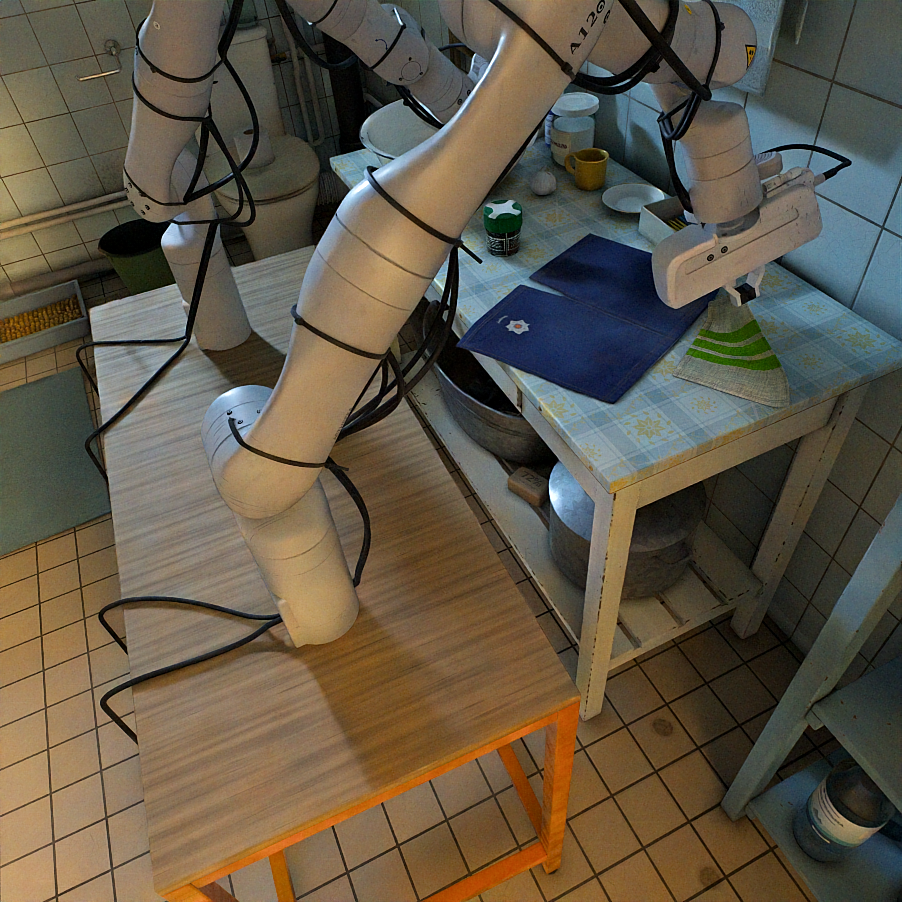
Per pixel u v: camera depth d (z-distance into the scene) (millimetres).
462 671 795
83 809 1411
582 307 1112
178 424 1124
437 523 944
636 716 1450
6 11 2208
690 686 1484
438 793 1378
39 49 2302
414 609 856
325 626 810
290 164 2363
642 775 1370
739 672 1496
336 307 546
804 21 986
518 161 1380
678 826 1304
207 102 912
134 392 1189
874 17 896
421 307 2130
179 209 1067
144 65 842
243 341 1262
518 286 1169
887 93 916
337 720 768
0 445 2176
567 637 1584
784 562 1354
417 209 512
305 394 577
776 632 1552
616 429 928
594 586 1123
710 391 963
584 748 1414
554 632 1595
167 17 772
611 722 1445
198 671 822
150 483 1038
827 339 1018
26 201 2563
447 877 1277
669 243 846
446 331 682
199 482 1032
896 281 999
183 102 878
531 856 1171
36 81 2352
